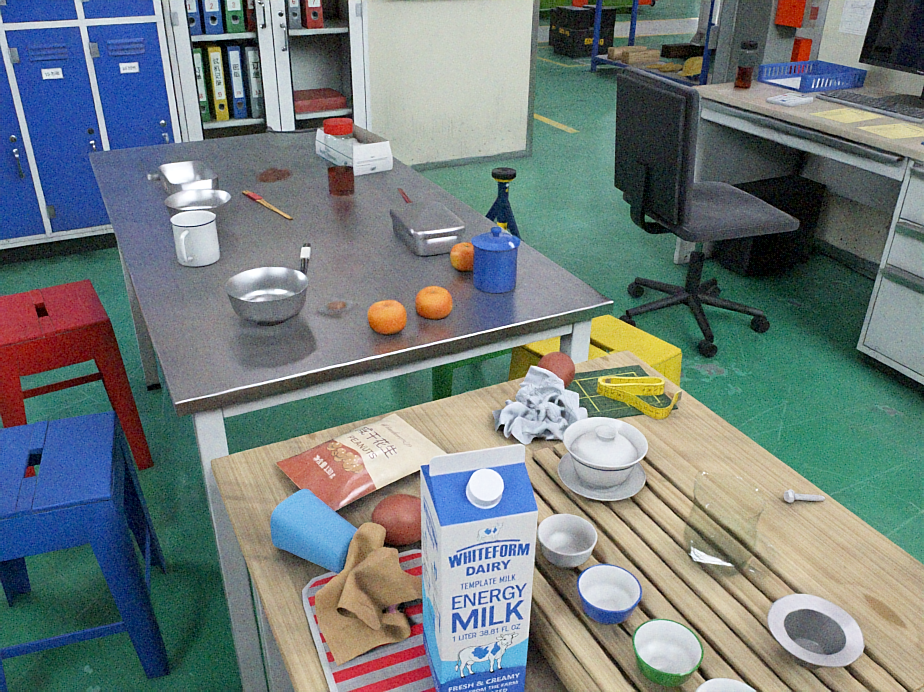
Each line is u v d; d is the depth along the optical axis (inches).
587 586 30.93
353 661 31.07
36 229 131.52
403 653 31.45
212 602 69.43
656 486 37.46
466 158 185.70
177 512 79.58
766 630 30.04
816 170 136.58
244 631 54.52
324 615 32.86
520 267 60.51
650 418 46.48
